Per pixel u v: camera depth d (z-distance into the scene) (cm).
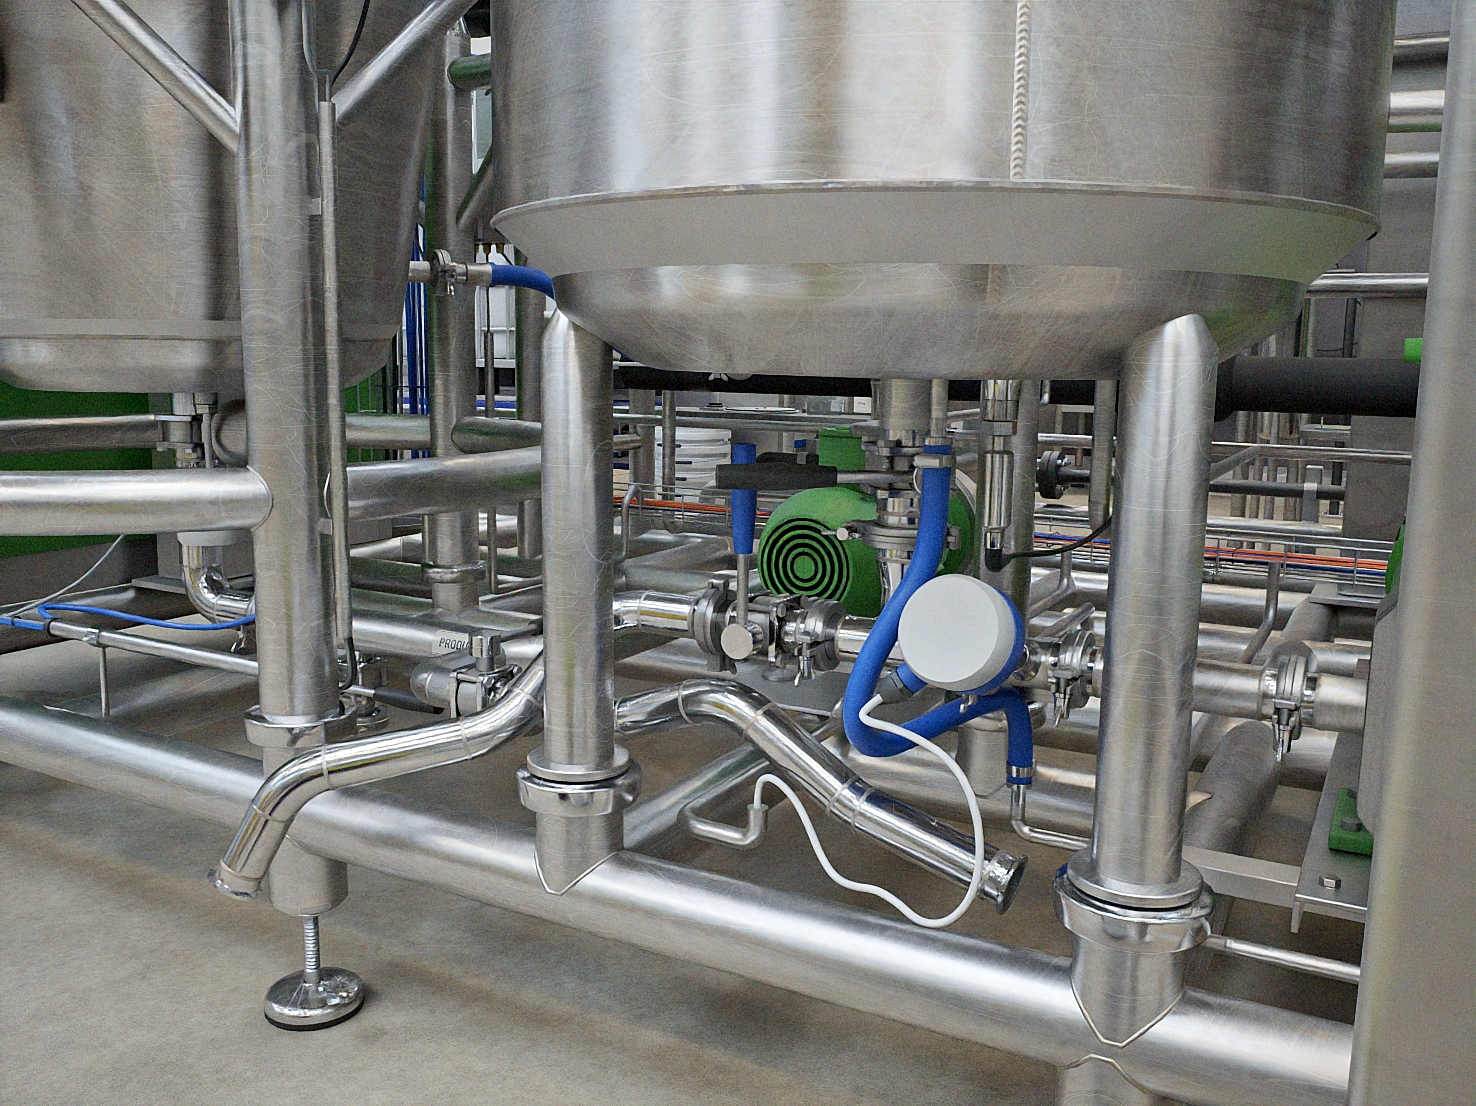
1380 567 191.4
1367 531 217.2
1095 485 114.1
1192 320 78.5
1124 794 83.0
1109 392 112.5
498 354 477.1
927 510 93.4
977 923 151.4
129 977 135.2
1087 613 201.9
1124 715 82.4
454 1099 114.5
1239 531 207.4
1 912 149.9
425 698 126.5
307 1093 115.0
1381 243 210.4
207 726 223.7
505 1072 119.0
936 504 93.1
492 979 136.4
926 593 89.3
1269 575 191.6
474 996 132.8
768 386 246.4
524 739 219.3
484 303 477.2
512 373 580.2
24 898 153.8
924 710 149.5
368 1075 118.0
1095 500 114.2
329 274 116.2
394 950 142.5
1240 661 165.1
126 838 172.9
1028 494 127.6
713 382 251.9
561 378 100.7
